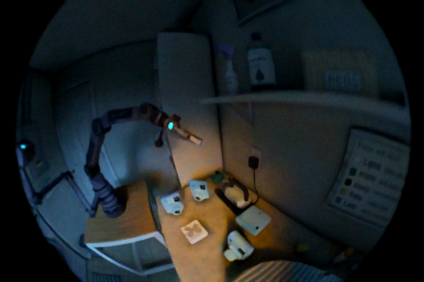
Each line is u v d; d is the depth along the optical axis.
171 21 0.793
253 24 0.350
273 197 0.503
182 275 0.186
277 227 0.360
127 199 0.623
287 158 0.410
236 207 0.528
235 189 0.554
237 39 0.465
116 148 1.138
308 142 0.317
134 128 1.232
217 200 0.610
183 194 0.676
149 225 0.448
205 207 0.564
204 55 0.663
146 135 1.326
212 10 0.519
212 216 0.500
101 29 0.413
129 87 1.098
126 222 0.426
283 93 0.177
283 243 0.270
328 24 0.108
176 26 0.910
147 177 1.410
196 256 0.282
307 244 0.209
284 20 0.231
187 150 0.742
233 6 0.358
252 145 0.588
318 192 0.280
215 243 0.345
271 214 0.444
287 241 0.271
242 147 0.666
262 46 0.248
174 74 0.604
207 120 0.772
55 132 0.496
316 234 0.229
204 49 0.652
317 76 0.133
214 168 0.880
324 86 0.128
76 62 0.542
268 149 0.496
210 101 0.423
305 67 0.148
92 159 0.367
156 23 0.750
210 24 0.598
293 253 0.203
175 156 0.708
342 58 0.077
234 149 0.744
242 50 0.468
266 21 0.293
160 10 0.569
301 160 0.351
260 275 0.128
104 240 0.237
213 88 0.746
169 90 0.612
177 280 0.417
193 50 0.620
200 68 0.672
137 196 0.671
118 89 1.028
